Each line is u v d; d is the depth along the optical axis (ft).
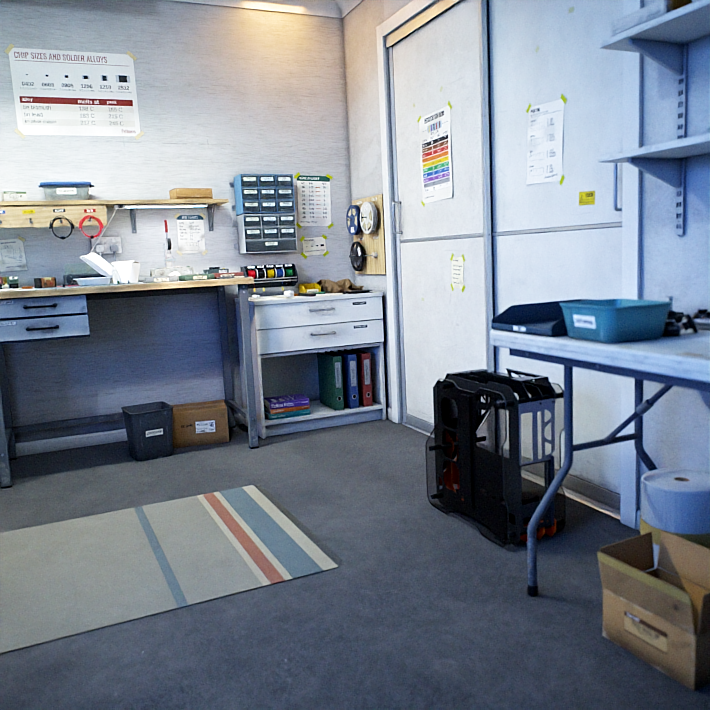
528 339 5.794
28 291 9.940
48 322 10.190
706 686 4.933
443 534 7.795
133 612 6.346
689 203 6.679
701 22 5.897
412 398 12.578
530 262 9.295
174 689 5.191
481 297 10.222
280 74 13.124
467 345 10.705
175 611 6.354
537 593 6.319
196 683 5.252
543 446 7.271
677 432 7.087
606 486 8.396
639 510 7.651
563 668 5.222
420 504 8.755
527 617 5.965
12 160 11.455
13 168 11.474
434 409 8.640
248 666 5.440
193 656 5.614
